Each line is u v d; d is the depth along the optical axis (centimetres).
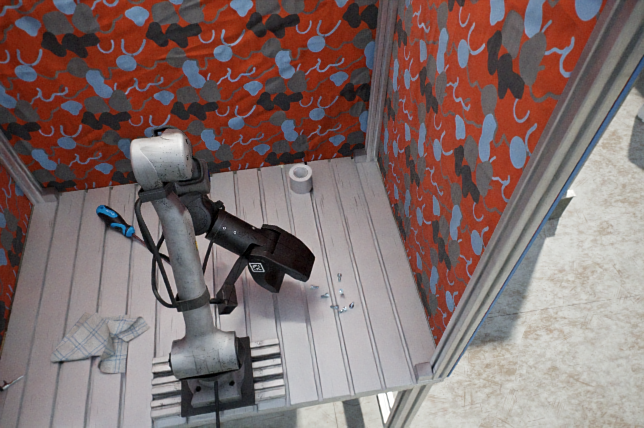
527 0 51.5
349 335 101.7
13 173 112.5
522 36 53.3
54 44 92.7
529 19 51.6
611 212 215.3
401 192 110.7
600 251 203.4
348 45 103.8
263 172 128.0
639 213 214.9
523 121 55.5
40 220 118.9
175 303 75.5
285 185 127.0
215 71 103.4
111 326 100.9
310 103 114.6
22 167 114.0
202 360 81.3
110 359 98.5
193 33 95.7
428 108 85.8
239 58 101.9
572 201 218.8
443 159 81.9
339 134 124.2
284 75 107.1
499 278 64.6
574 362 175.8
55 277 109.7
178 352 81.7
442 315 93.6
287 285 108.5
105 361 98.3
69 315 105.6
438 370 91.9
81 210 120.8
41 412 92.7
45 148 112.1
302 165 122.7
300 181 119.6
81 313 104.6
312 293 107.4
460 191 76.5
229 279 91.8
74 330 102.1
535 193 49.8
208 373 83.5
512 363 175.6
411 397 107.6
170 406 90.9
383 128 119.0
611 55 36.7
